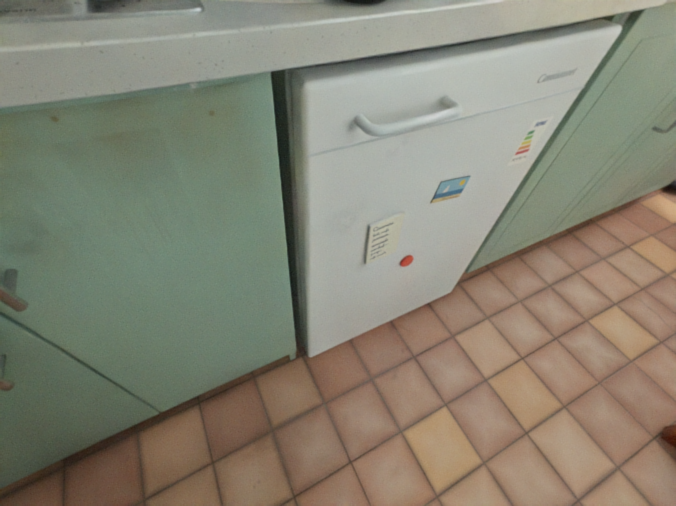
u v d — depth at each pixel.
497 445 0.899
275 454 0.856
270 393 0.949
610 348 1.099
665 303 1.226
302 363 1.008
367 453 0.869
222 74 0.298
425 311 1.146
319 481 0.826
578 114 0.683
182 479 0.814
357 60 0.407
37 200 0.324
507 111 0.536
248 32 0.283
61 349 0.497
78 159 0.313
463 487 0.836
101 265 0.413
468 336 1.095
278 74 0.401
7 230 0.333
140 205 0.377
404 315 1.131
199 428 0.884
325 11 0.320
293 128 0.417
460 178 0.614
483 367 1.032
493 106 0.510
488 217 0.815
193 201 0.406
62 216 0.346
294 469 0.838
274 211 0.484
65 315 0.446
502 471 0.863
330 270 0.649
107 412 0.687
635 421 0.963
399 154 0.492
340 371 0.999
